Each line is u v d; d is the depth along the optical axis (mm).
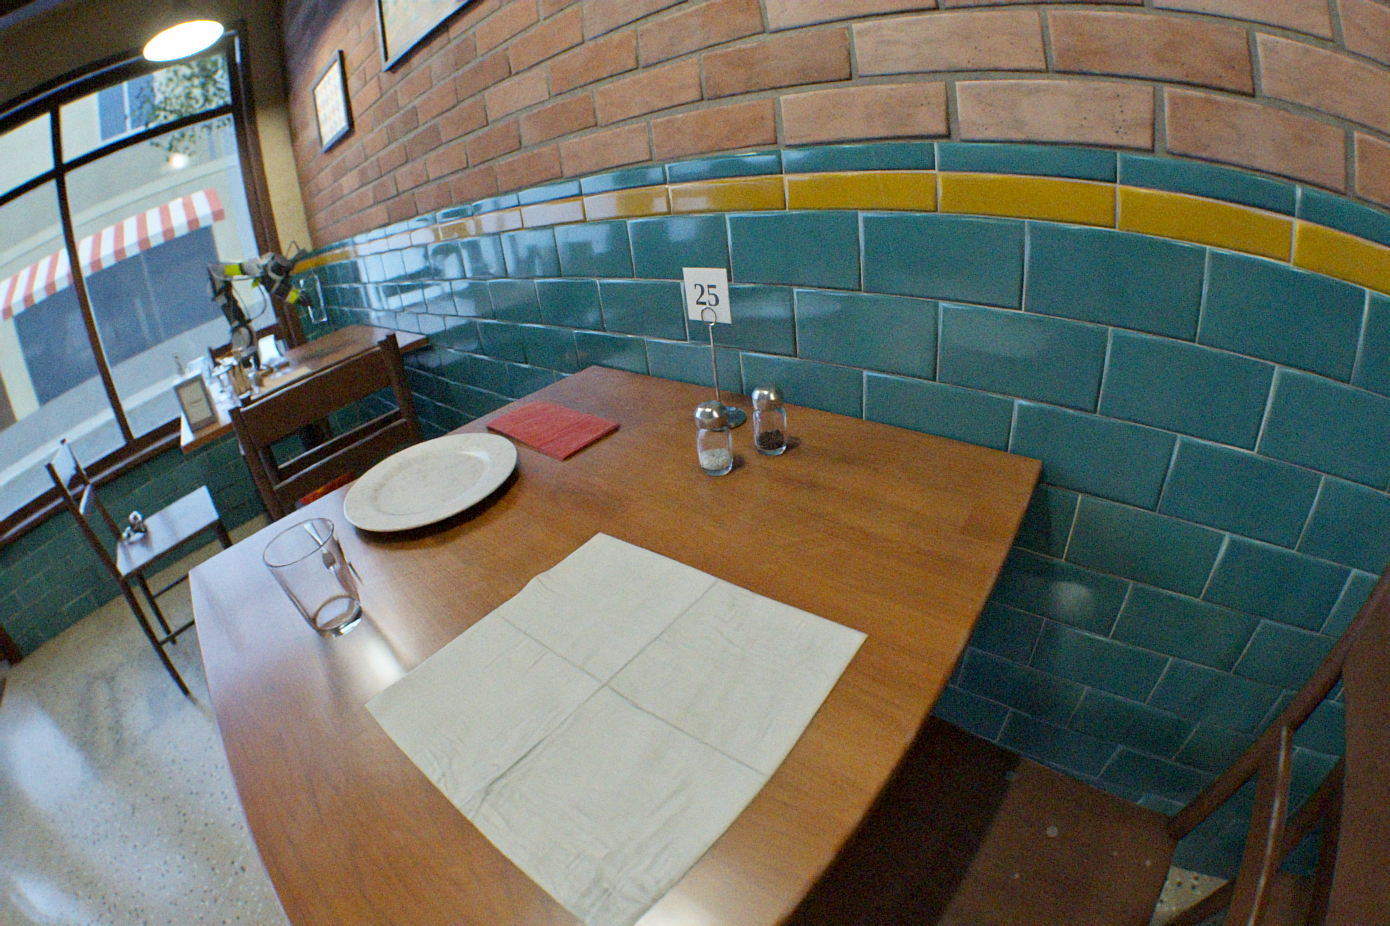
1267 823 203
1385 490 272
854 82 559
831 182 635
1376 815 84
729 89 663
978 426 638
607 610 480
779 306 766
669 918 239
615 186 869
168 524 1342
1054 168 456
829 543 523
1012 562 671
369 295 1869
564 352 1155
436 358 1632
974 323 591
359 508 657
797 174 662
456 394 1630
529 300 1165
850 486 604
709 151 731
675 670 410
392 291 1690
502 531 611
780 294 756
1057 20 376
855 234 646
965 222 549
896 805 528
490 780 331
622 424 825
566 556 558
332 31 1367
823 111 597
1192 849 546
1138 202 409
